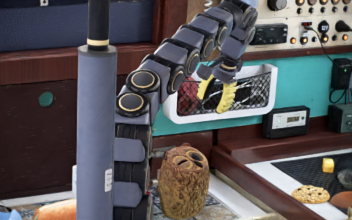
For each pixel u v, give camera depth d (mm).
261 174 2149
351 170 2126
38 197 2030
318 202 1984
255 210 2023
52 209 1852
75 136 2033
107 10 1129
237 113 2179
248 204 2055
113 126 1177
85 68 1138
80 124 1167
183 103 2133
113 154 1193
